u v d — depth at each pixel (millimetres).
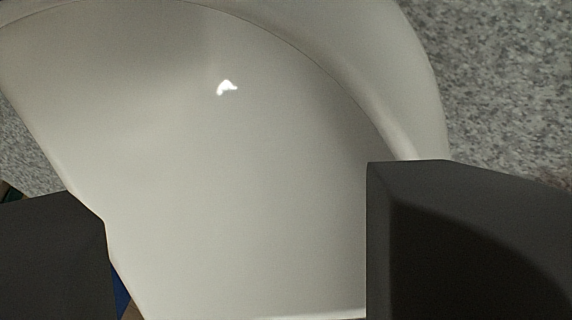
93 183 266
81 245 83
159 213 277
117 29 246
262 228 278
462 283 85
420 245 91
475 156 280
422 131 181
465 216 85
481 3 231
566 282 67
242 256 276
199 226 279
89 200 266
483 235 80
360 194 264
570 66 235
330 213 270
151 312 270
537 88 246
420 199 93
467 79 255
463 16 238
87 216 95
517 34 234
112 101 263
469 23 239
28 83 234
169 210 278
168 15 254
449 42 247
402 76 186
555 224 81
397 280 98
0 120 405
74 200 105
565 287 66
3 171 447
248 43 271
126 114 268
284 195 279
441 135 196
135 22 248
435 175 106
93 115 260
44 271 76
